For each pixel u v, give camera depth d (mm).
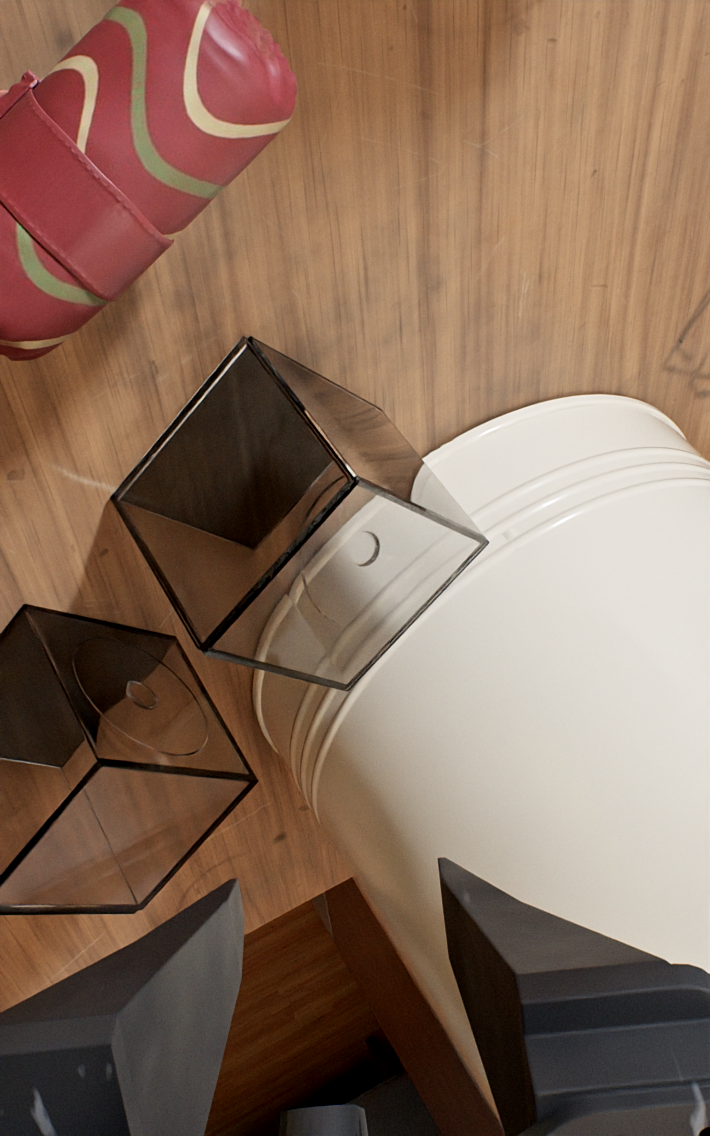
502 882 446
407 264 442
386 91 389
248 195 390
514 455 513
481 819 455
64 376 402
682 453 541
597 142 447
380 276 440
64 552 456
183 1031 213
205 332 418
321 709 520
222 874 682
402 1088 3554
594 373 540
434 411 504
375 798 496
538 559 482
